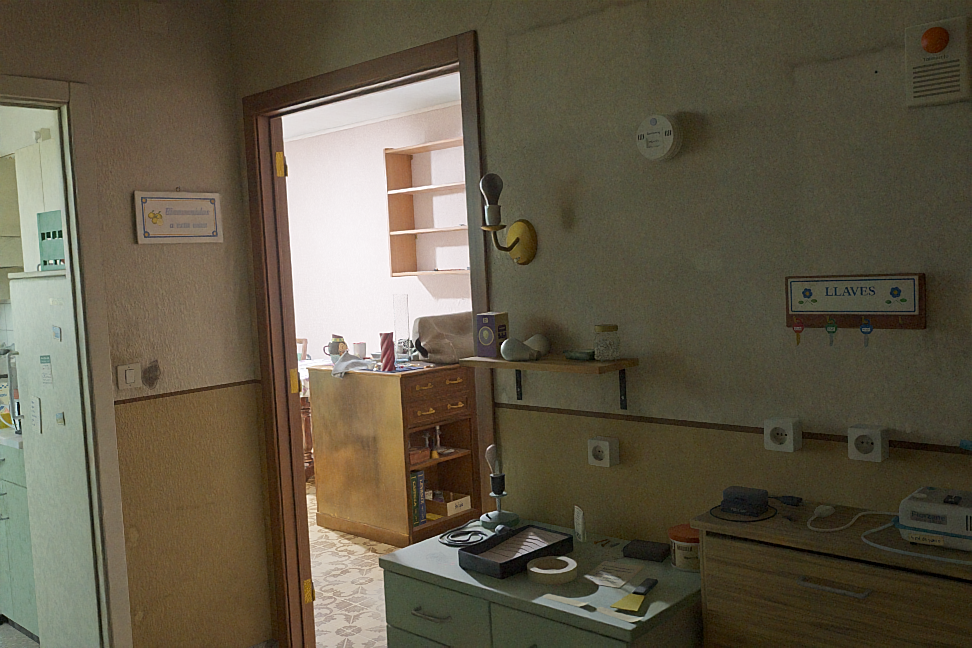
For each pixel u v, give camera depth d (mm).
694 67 2008
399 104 6243
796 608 1670
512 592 1909
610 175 2183
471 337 5044
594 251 2234
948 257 1684
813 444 1891
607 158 2185
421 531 4641
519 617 1881
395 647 2168
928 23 1642
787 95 1869
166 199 3044
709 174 2004
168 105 3066
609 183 2187
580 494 2326
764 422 1915
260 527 3345
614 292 2203
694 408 2078
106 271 2909
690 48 2011
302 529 3324
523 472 2454
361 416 4762
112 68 2921
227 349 3239
